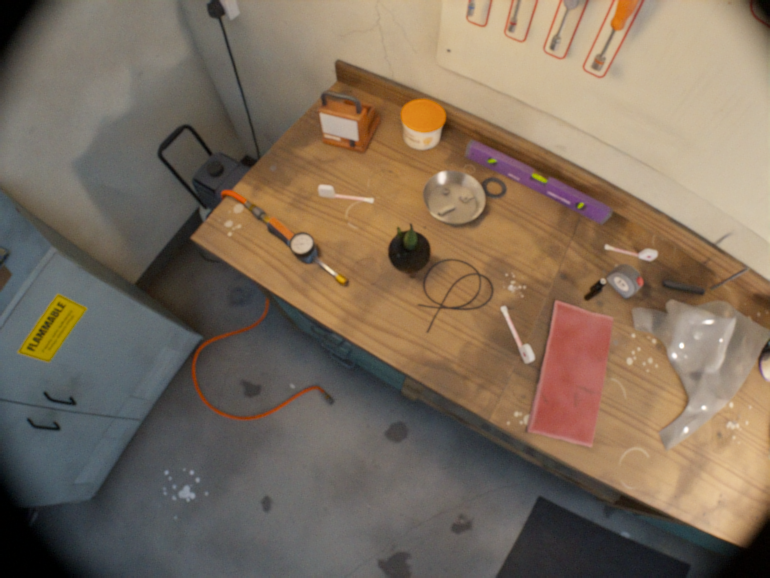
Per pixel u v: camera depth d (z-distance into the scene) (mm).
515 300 848
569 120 794
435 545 1379
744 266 821
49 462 1021
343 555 1356
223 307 1753
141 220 1551
